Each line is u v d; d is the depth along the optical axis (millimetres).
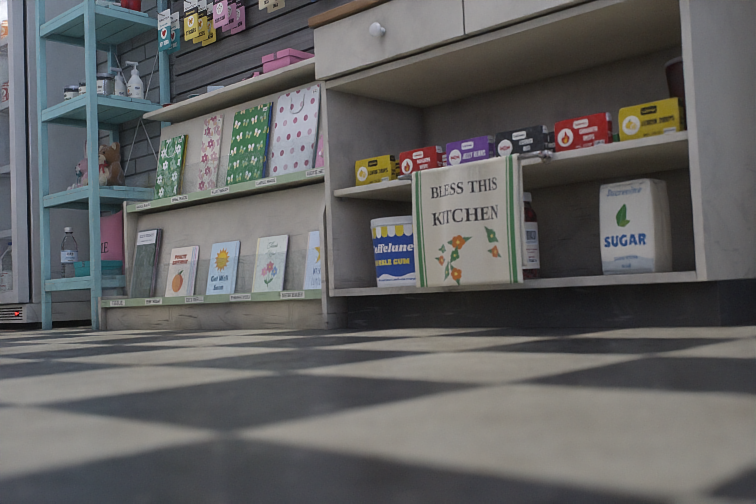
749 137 1687
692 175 1503
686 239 1906
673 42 1888
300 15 2833
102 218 3403
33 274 3525
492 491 356
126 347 1694
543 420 540
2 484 414
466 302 1925
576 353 1060
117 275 3151
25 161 3532
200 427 573
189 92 3284
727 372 771
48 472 439
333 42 2121
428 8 1905
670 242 1681
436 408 616
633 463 399
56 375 1067
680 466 389
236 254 2642
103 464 455
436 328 1951
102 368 1153
